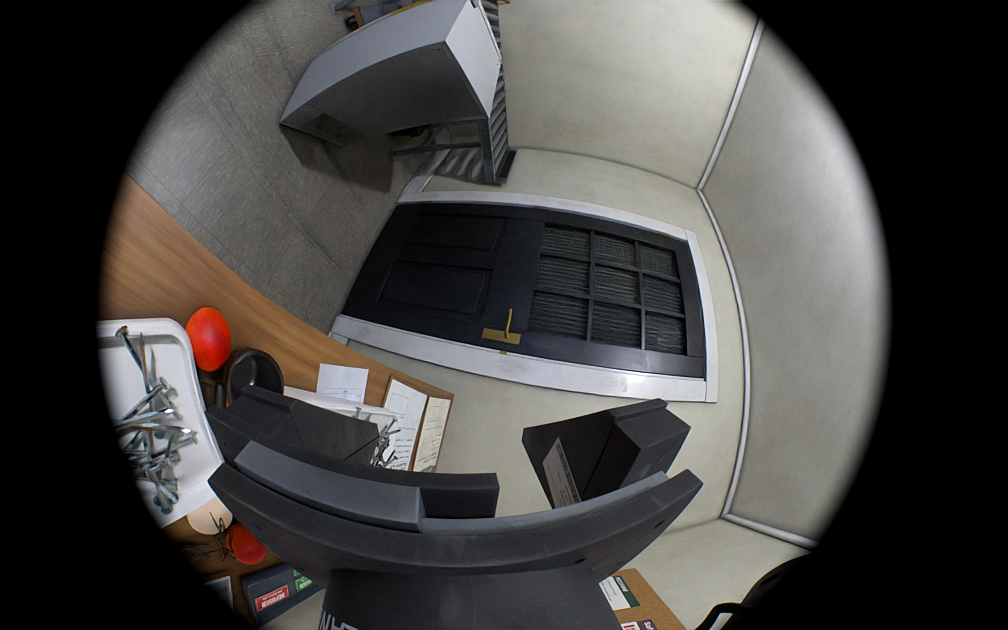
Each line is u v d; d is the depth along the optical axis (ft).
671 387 2.891
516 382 3.338
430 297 4.068
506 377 3.318
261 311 0.568
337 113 1.836
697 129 2.998
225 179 1.090
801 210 1.003
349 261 4.202
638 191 4.693
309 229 2.990
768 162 1.461
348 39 1.012
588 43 2.225
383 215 4.907
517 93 4.110
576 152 5.438
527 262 4.109
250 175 1.474
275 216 2.211
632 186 4.779
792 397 1.217
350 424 0.280
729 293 3.363
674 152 4.057
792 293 1.533
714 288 3.467
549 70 3.264
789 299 1.616
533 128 5.069
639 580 0.887
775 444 1.244
